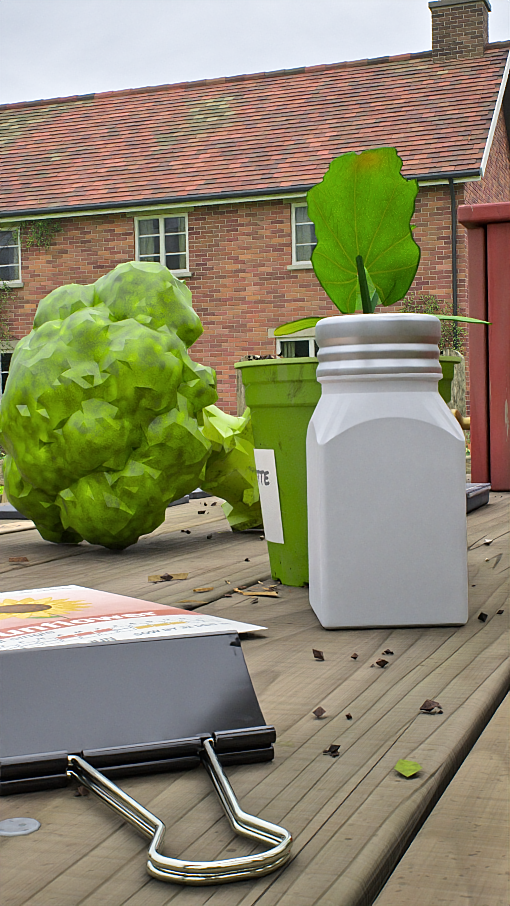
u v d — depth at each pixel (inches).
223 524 28.37
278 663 12.36
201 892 6.48
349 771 8.60
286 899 6.37
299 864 6.85
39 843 7.29
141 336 21.82
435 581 14.14
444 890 6.45
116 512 21.93
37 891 6.56
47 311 23.39
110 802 7.76
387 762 8.80
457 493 14.13
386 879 7.08
